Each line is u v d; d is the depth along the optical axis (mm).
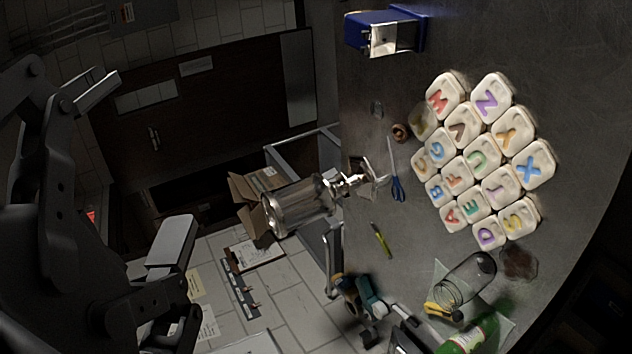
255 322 1422
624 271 769
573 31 308
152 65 2277
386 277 1006
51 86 91
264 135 3049
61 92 91
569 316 730
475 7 450
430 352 858
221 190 6410
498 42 435
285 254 1792
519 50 404
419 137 656
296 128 3253
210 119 2717
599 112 304
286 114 3066
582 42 301
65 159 84
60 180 80
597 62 288
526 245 473
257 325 1406
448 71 554
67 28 1905
